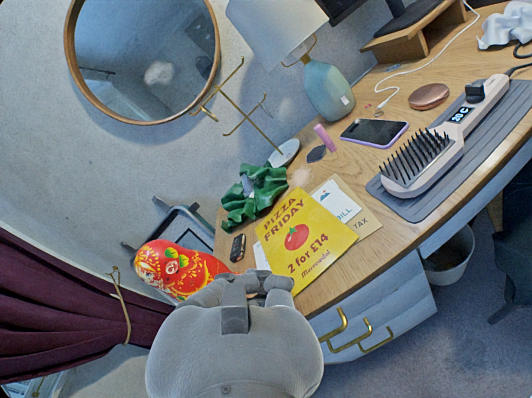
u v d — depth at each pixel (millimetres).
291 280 185
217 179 693
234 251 411
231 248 431
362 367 612
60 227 638
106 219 673
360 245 232
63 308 496
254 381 61
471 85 176
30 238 624
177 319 98
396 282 263
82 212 632
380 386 527
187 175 660
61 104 436
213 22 417
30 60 346
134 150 571
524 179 274
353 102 453
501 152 158
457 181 180
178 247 289
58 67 384
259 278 186
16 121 409
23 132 433
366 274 204
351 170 332
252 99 574
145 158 594
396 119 323
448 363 440
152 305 802
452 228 221
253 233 435
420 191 199
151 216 712
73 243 692
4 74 333
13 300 368
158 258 250
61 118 455
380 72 486
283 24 304
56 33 338
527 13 163
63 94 425
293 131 657
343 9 364
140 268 242
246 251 409
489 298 464
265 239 377
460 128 188
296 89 583
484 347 397
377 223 231
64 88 418
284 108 609
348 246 237
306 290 246
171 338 85
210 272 291
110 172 586
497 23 203
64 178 550
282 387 65
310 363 83
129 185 627
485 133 178
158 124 525
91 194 607
